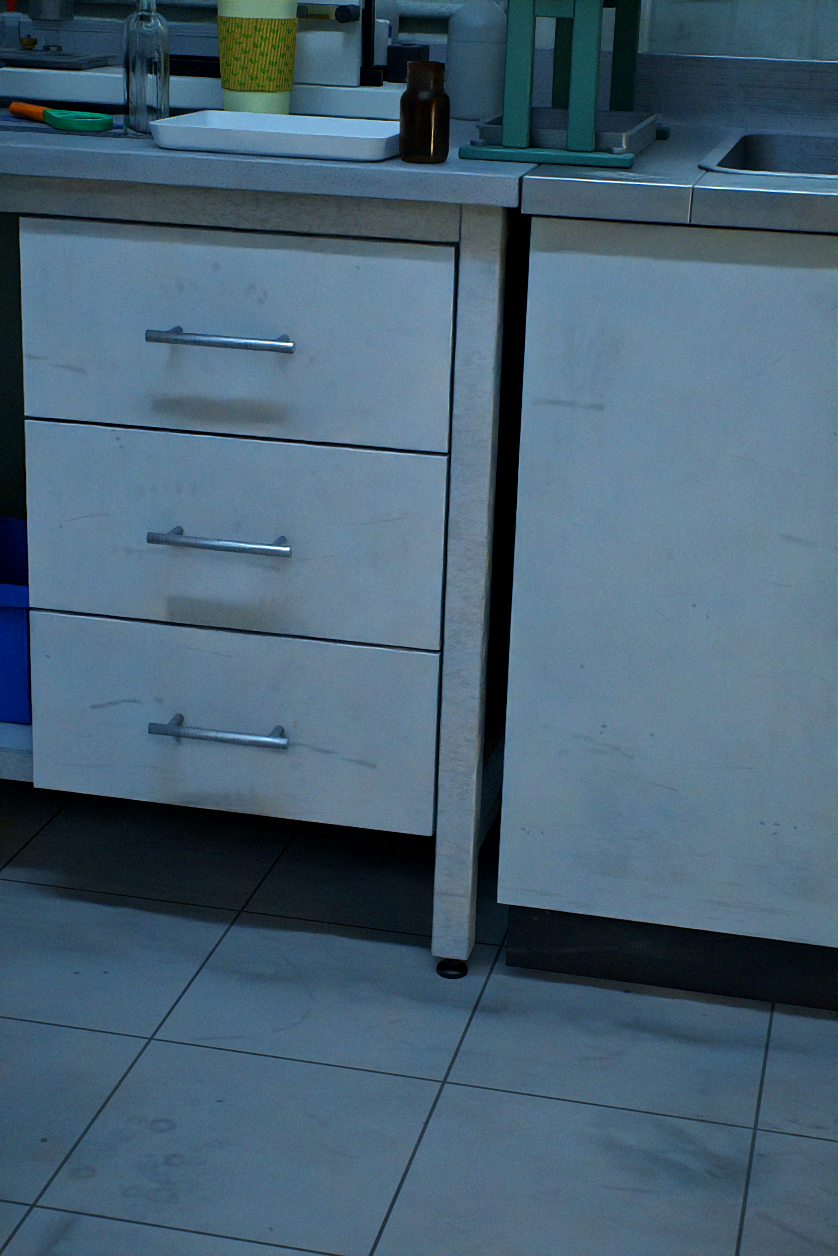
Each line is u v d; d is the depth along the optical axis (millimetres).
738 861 2150
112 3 2643
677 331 2003
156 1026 2162
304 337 2099
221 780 2267
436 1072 2095
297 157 2043
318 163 2012
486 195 1984
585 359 2030
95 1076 2067
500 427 2372
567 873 2196
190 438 2158
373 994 2241
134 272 2118
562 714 2145
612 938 2274
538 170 2015
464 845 2224
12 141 2093
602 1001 2244
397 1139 1979
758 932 2169
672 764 2135
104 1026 2159
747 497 2036
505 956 2333
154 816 2660
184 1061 2099
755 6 2492
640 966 2276
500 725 2827
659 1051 2149
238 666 2222
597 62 2041
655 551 2072
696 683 2103
